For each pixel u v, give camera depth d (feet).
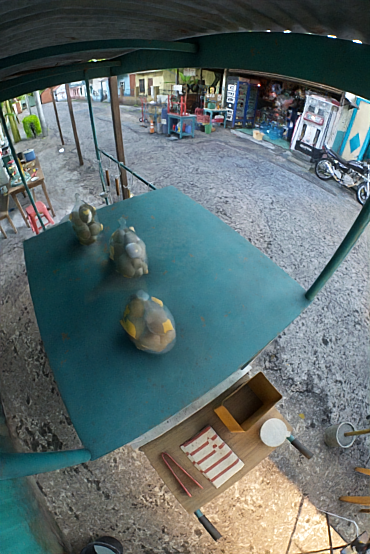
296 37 0.999
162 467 2.298
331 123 13.649
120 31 1.629
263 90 23.084
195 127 22.610
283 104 19.693
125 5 0.918
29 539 1.920
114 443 0.954
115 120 6.756
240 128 25.293
